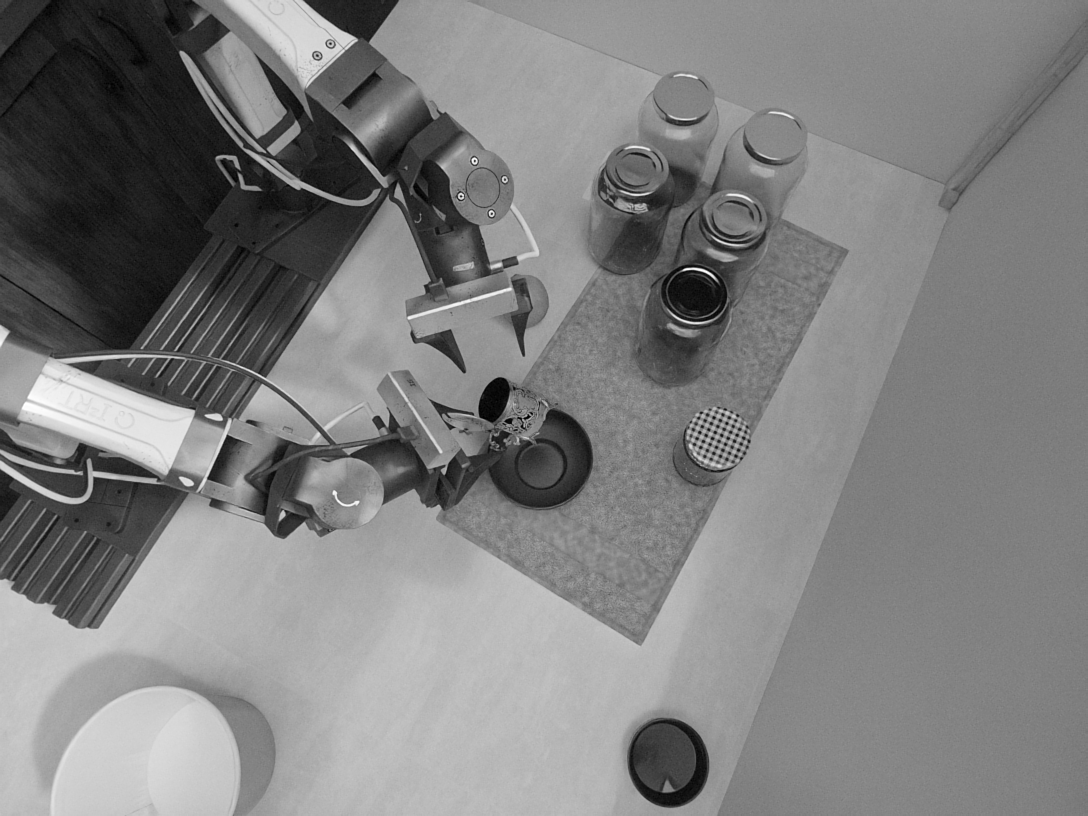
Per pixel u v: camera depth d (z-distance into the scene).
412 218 0.617
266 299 0.979
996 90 0.868
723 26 0.968
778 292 0.973
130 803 0.756
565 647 0.838
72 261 1.381
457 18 1.138
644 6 0.999
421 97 0.571
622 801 0.787
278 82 1.705
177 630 0.851
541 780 0.795
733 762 0.797
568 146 1.059
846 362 0.944
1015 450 0.517
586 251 1.003
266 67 1.647
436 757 0.804
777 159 0.834
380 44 1.124
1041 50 0.802
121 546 0.837
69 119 1.253
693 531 0.874
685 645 0.837
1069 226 0.605
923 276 0.982
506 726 0.812
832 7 0.872
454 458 0.632
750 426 0.914
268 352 0.927
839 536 0.817
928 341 0.832
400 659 0.837
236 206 0.981
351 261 1.004
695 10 0.966
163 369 0.942
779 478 0.897
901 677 0.525
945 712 0.450
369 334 0.968
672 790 0.782
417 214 0.608
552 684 0.826
